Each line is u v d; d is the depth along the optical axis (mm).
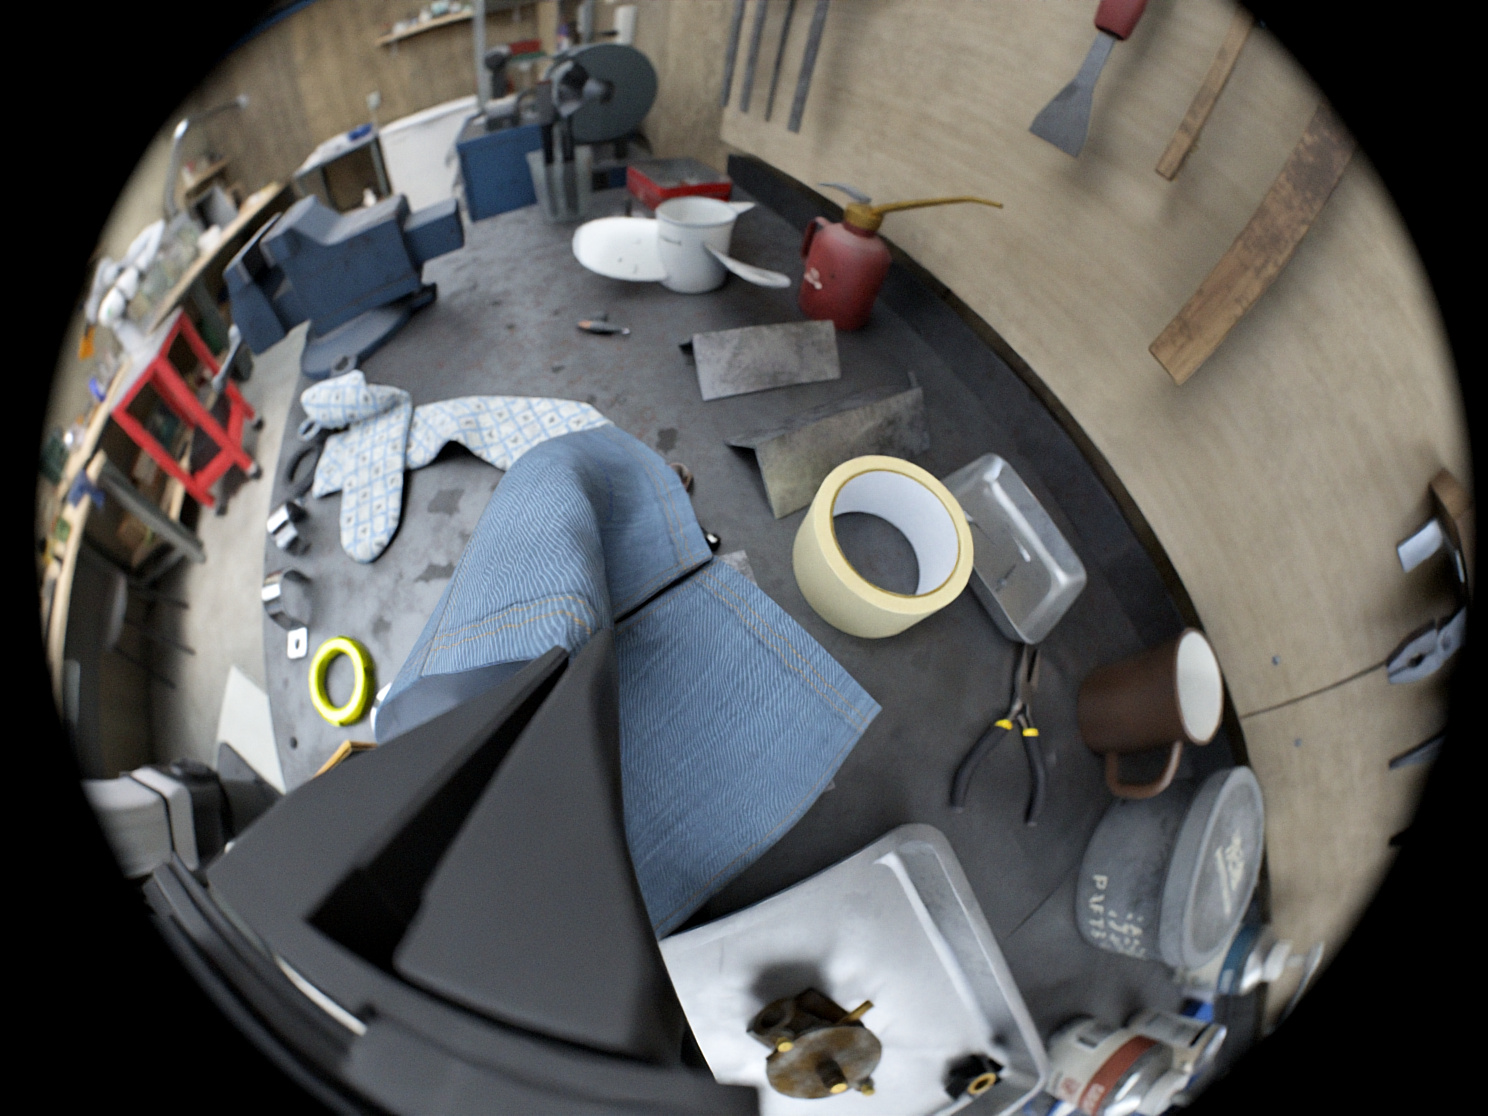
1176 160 92
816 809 200
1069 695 249
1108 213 166
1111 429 240
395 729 155
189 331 501
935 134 240
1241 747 184
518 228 428
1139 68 76
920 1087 98
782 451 265
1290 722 121
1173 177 101
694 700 182
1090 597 291
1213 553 185
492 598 116
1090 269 201
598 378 313
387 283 274
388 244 243
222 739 171
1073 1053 80
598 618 91
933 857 166
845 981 148
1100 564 305
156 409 583
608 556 226
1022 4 97
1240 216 86
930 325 387
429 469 255
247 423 1086
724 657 183
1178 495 203
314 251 192
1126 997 116
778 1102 95
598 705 71
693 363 333
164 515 555
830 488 233
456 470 258
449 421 247
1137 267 169
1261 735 145
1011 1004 114
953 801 204
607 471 228
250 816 130
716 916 165
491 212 747
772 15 264
